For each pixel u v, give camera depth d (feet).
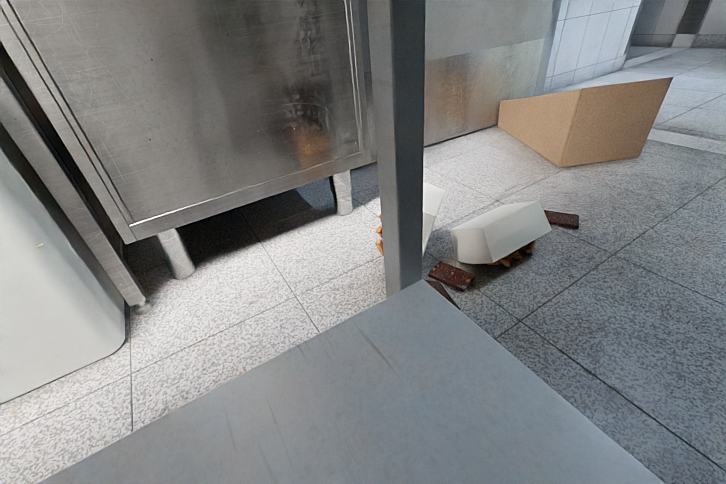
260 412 0.861
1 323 1.610
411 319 1.072
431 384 0.886
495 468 0.719
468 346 0.972
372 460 0.750
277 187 2.423
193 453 0.793
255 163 2.266
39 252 1.581
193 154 2.036
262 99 2.109
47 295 1.661
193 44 1.798
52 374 1.839
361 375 0.924
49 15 1.485
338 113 2.430
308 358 0.983
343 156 2.614
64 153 2.434
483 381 0.881
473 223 2.313
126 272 2.057
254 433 0.819
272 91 2.120
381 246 2.290
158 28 1.694
